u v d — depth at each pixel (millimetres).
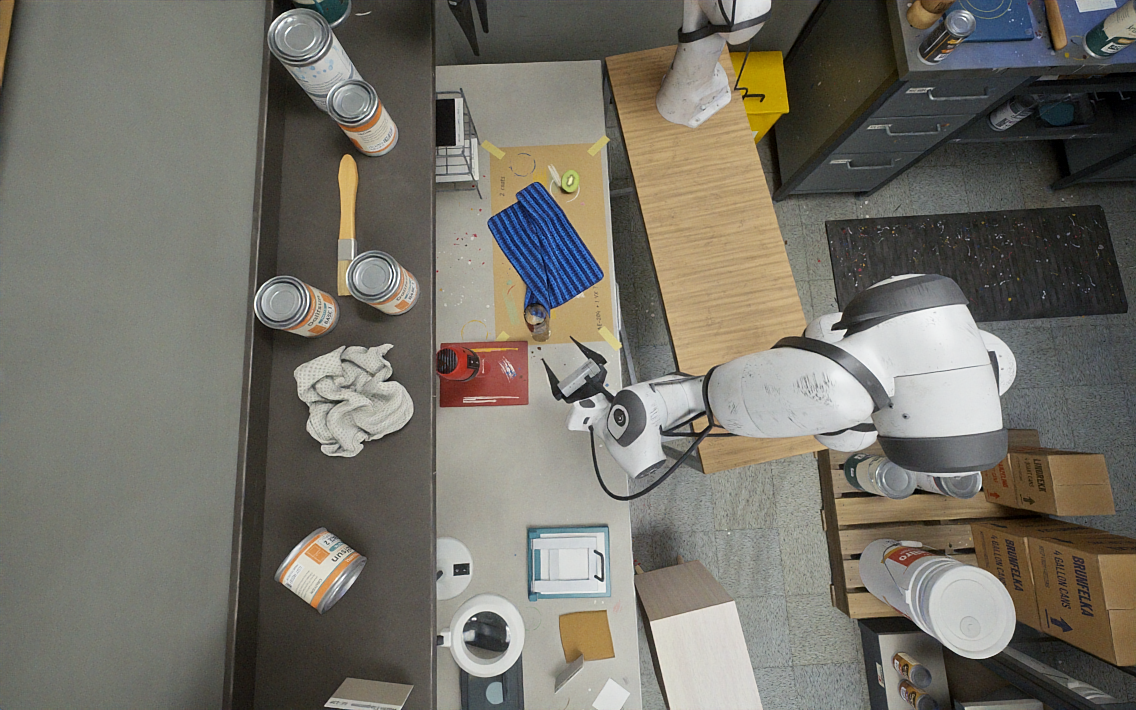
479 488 1046
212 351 502
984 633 1402
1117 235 2105
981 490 1928
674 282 1108
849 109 1530
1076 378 2003
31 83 339
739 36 842
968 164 2153
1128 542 1487
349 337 592
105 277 388
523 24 1716
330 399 566
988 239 2085
